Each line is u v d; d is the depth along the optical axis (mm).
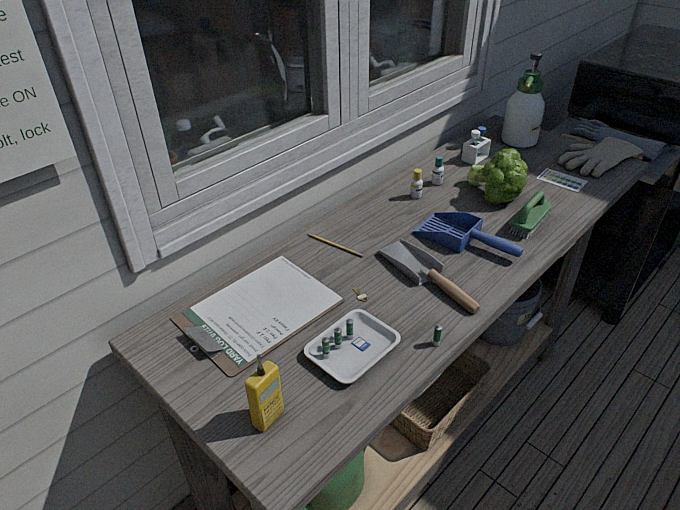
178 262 1212
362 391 1008
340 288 1234
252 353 1081
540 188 1553
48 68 850
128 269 1122
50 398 1117
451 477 1815
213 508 1464
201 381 1034
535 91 1648
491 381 1882
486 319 1150
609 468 1830
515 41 1900
